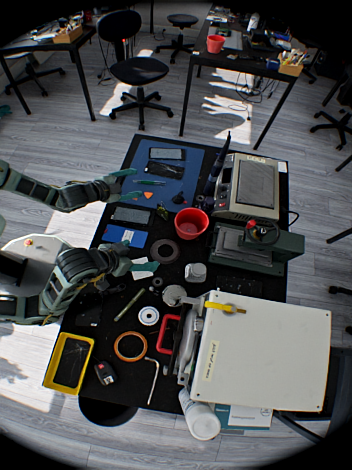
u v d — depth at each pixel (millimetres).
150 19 2579
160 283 752
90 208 1676
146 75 1614
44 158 1834
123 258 549
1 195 1682
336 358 848
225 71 2461
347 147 2095
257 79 2439
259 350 472
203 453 1121
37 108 2072
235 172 864
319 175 1921
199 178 931
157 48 2470
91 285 740
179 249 803
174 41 2508
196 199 888
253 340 480
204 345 472
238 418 558
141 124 1953
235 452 1125
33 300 634
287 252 681
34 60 2426
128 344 683
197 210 769
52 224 1612
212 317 494
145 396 629
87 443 1111
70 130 1967
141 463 1081
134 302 732
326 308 1481
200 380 445
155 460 1094
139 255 793
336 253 1642
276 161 898
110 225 829
